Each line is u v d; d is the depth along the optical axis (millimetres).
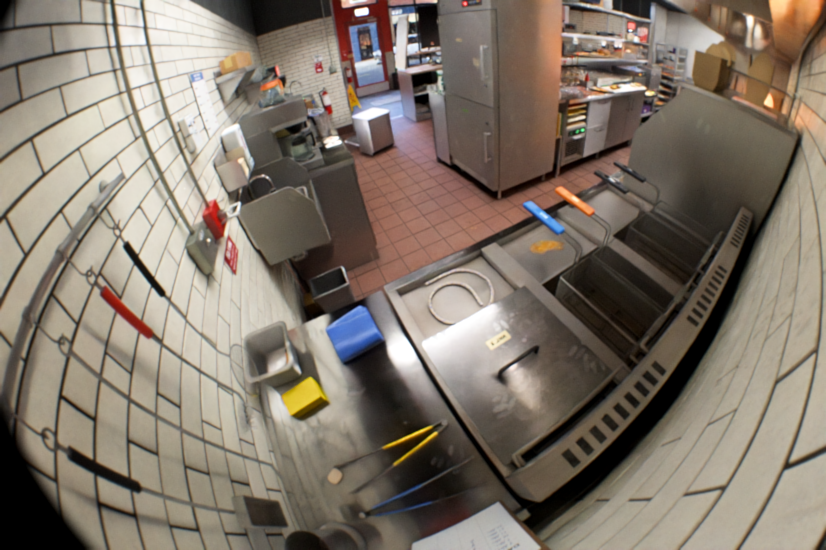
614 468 373
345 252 2111
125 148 346
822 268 139
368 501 420
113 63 260
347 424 580
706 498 88
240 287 867
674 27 4139
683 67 4439
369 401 635
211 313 587
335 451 517
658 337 704
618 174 1403
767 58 612
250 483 329
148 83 447
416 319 860
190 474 199
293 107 1446
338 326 801
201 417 333
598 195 1319
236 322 720
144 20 341
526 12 1863
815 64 335
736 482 74
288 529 305
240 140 1161
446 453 525
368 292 2036
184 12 655
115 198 295
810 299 139
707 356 464
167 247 472
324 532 285
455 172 3360
